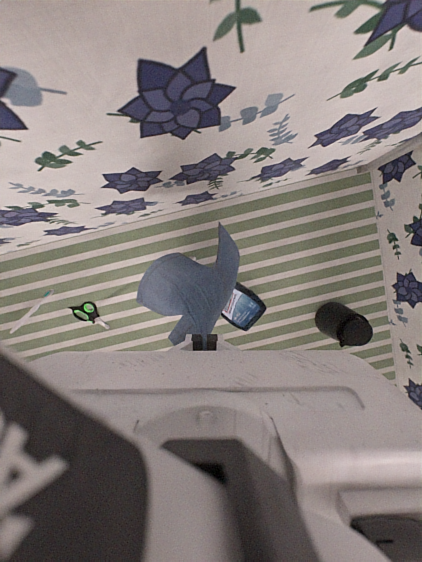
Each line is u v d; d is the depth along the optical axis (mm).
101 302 636
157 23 120
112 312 641
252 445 76
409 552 56
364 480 71
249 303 599
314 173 555
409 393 659
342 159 488
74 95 154
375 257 642
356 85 223
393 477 71
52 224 446
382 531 60
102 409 90
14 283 621
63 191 304
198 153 288
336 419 83
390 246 600
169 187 394
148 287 332
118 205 427
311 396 100
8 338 643
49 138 191
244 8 124
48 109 160
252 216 614
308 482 70
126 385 101
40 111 160
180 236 616
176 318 650
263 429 75
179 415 73
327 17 141
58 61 128
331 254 636
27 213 353
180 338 362
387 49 183
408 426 81
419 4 148
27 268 616
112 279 627
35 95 146
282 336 668
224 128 243
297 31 146
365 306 663
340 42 164
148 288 332
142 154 256
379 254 641
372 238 633
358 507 67
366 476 71
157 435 74
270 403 95
